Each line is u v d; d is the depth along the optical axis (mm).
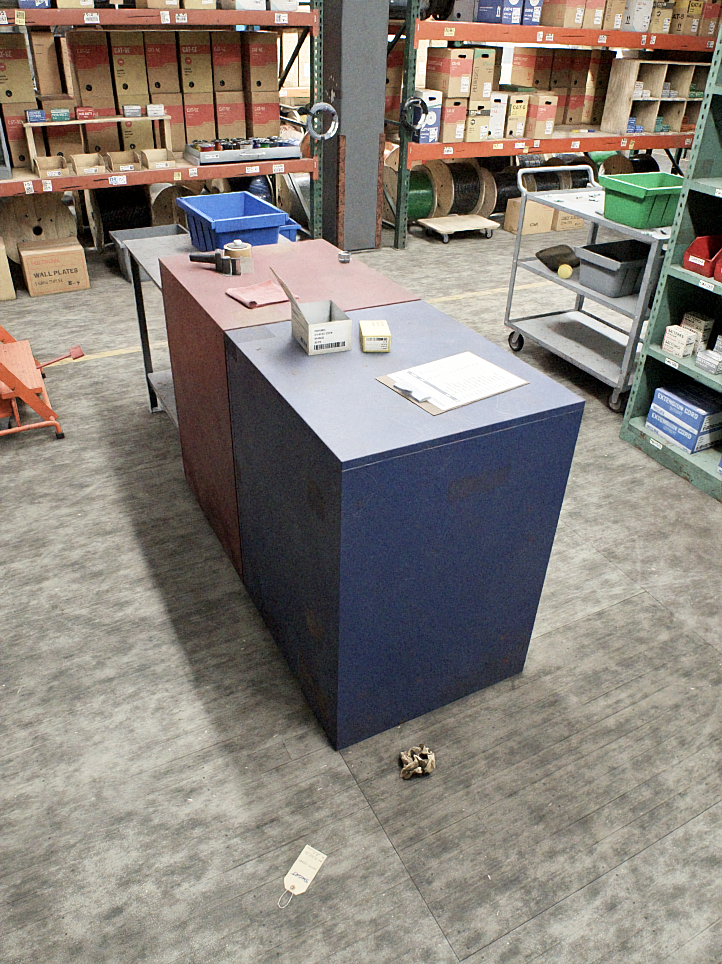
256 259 2589
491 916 1633
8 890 1641
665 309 3206
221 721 2074
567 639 2387
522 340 4316
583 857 1757
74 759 1948
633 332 3430
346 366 1842
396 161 7640
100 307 4822
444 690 2099
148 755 1969
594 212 3655
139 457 3256
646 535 2875
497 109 5981
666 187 3300
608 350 4026
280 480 1869
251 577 2427
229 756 1977
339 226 5815
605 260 3572
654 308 3152
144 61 5117
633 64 6367
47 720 2052
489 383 1774
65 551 2689
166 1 4432
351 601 1697
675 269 3005
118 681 2183
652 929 1611
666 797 1900
